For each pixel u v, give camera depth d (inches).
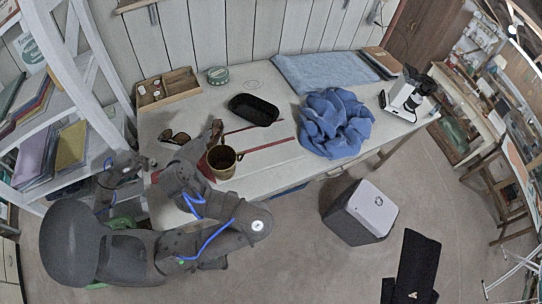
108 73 26.54
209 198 14.14
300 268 52.93
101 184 20.00
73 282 6.44
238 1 29.49
